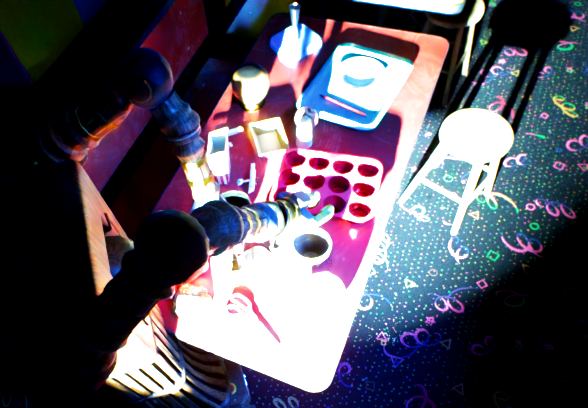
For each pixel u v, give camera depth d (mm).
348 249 1297
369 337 1931
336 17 2932
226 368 1732
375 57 1631
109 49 3054
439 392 1796
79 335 585
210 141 1379
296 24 1655
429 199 2213
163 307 1280
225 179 1434
